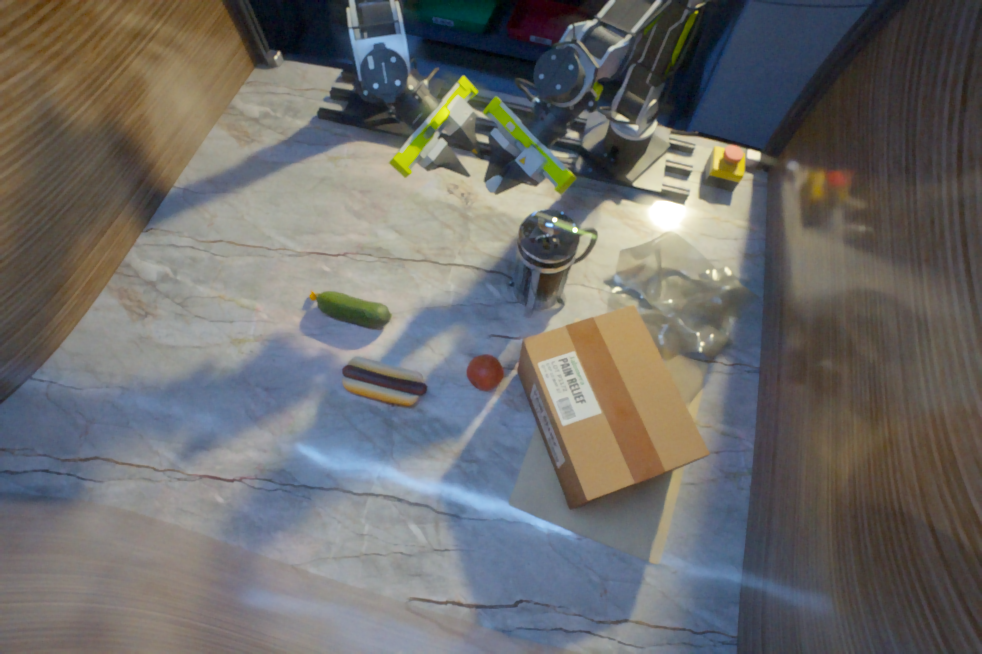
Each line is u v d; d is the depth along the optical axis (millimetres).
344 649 396
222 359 905
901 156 655
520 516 806
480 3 2327
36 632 325
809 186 883
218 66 1101
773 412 820
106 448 835
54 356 901
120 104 905
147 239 1009
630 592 762
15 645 312
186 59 1014
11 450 836
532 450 845
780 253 946
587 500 672
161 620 349
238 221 1029
